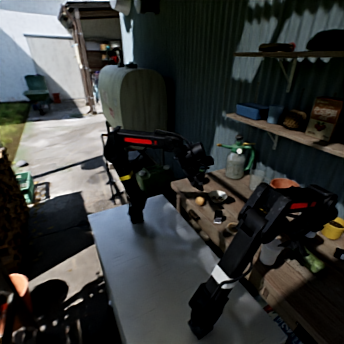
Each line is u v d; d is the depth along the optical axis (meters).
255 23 1.227
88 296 1.539
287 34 1.079
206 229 1.172
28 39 6.995
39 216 2.290
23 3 6.647
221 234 0.989
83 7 5.121
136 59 3.034
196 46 1.759
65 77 7.891
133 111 2.089
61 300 1.510
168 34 2.097
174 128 2.445
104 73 2.515
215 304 0.552
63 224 2.190
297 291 0.749
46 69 7.540
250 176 1.475
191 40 1.790
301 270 0.824
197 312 0.598
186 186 1.348
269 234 0.485
